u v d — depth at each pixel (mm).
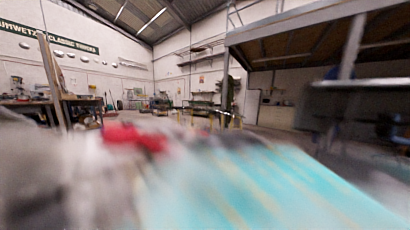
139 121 3827
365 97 846
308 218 68
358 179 144
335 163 161
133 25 6174
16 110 1417
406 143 1355
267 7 3571
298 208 73
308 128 1157
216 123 4107
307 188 90
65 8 4507
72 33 4829
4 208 63
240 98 4741
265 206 78
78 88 5329
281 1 3318
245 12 4014
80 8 4817
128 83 7337
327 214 67
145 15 5393
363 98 856
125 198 122
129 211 92
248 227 76
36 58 4119
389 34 1709
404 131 2105
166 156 212
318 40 2029
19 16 3635
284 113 3373
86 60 5372
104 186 136
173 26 5961
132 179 138
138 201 120
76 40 4979
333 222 64
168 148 213
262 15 3704
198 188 90
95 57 5684
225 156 236
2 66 3531
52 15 4253
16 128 714
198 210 82
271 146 169
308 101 1107
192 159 105
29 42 3917
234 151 237
